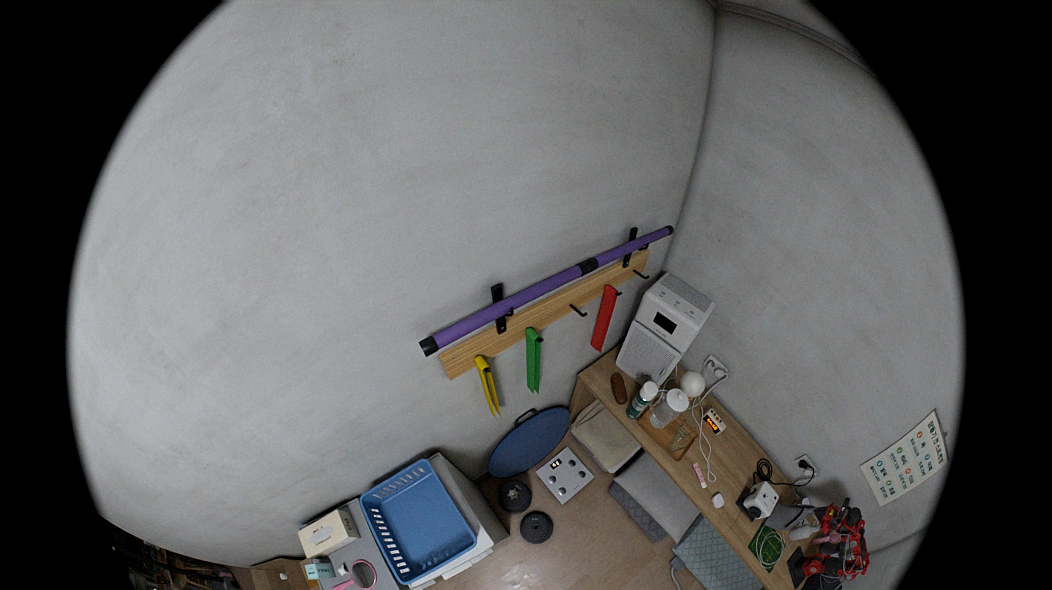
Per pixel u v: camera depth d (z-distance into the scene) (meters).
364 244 0.361
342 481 0.729
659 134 0.532
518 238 0.542
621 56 0.317
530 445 1.437
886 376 0.282
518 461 1.473
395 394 0.630
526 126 0.370
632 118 0.456
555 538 1.366
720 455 0.955
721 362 1.037
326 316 0.392
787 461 0.796
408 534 0.749
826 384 0.559
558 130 0.404
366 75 0.190
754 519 0.732
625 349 1.155
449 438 0.964
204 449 0.308
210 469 0.337
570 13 0.216
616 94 0.390
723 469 0.912
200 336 0.232
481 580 1.212
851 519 0.272
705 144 0.630
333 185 0.273
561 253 0.653
